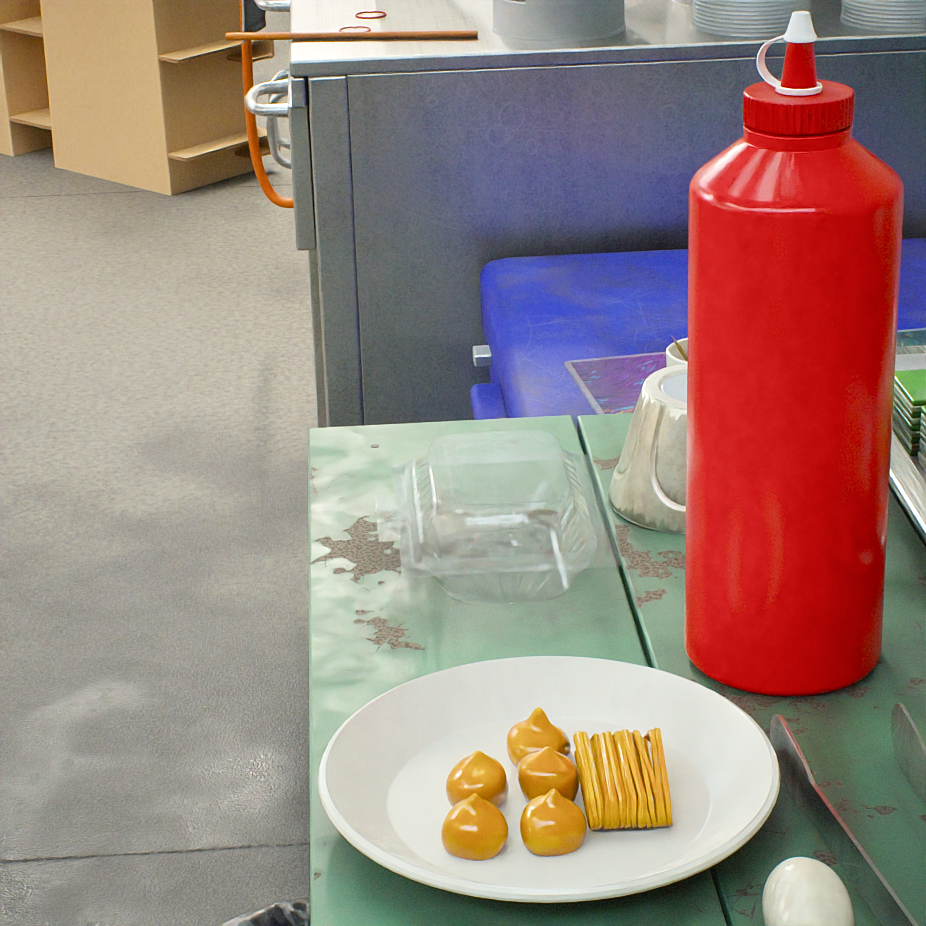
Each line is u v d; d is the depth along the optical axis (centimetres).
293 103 177.2
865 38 178.2
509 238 182.8
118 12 440.5
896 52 178.8
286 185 452.2
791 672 88.4
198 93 447.0
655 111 179.4
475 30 181.4
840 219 81.2
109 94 450.6
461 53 176.6
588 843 79.0
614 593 98.3
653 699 86.8
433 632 95.3
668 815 78.9
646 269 175.4
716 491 87.0
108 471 317.0
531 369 155.5
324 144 178.7
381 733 84.9
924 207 184.1
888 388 85.8
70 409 339.9
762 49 83.4
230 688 256.6
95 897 218.1
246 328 372.0
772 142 82.3
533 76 177.6
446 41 180.7
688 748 84.5
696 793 81.9
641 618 96.1
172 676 259.7
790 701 89.0
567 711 87.5
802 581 86.8
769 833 80.1
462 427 116.8
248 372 352.6
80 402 342.5
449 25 186.4
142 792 236.0
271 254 409.5
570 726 86.7
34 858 224.8
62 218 435.0
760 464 85.2
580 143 180.0
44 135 484.5
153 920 214.2
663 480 103.8
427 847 79.1
